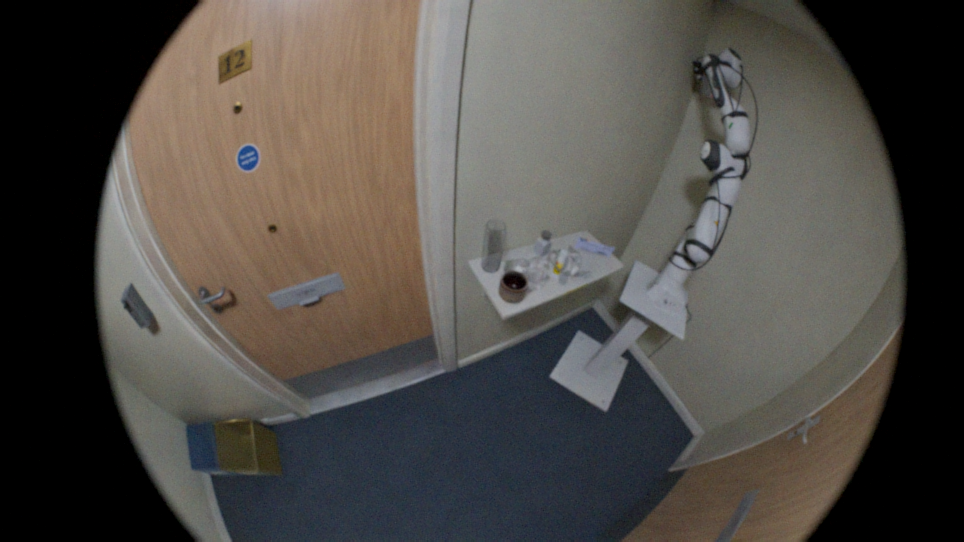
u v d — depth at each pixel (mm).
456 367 1447
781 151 496
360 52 348
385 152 566
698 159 920
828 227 361
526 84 518
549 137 673
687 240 739
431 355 1424
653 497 844
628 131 798
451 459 1074
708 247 657
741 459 531
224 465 433
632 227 1379
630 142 848
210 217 342
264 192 429
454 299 995
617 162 898
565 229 1043
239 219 416
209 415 555
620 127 765
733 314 937
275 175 425
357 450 994
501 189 733
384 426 1134
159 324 230
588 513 880
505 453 1135
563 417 1314
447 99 455
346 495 785
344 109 429
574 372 1525
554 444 1191
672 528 472
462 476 1014
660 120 829
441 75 408
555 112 616
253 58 192
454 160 576
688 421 1239
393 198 673
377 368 1238
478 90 482
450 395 1341
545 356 1605
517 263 875
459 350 1337
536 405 1358
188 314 339
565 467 1091
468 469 1047
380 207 670
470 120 532
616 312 1759
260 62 213
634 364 1610
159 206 173
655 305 938
